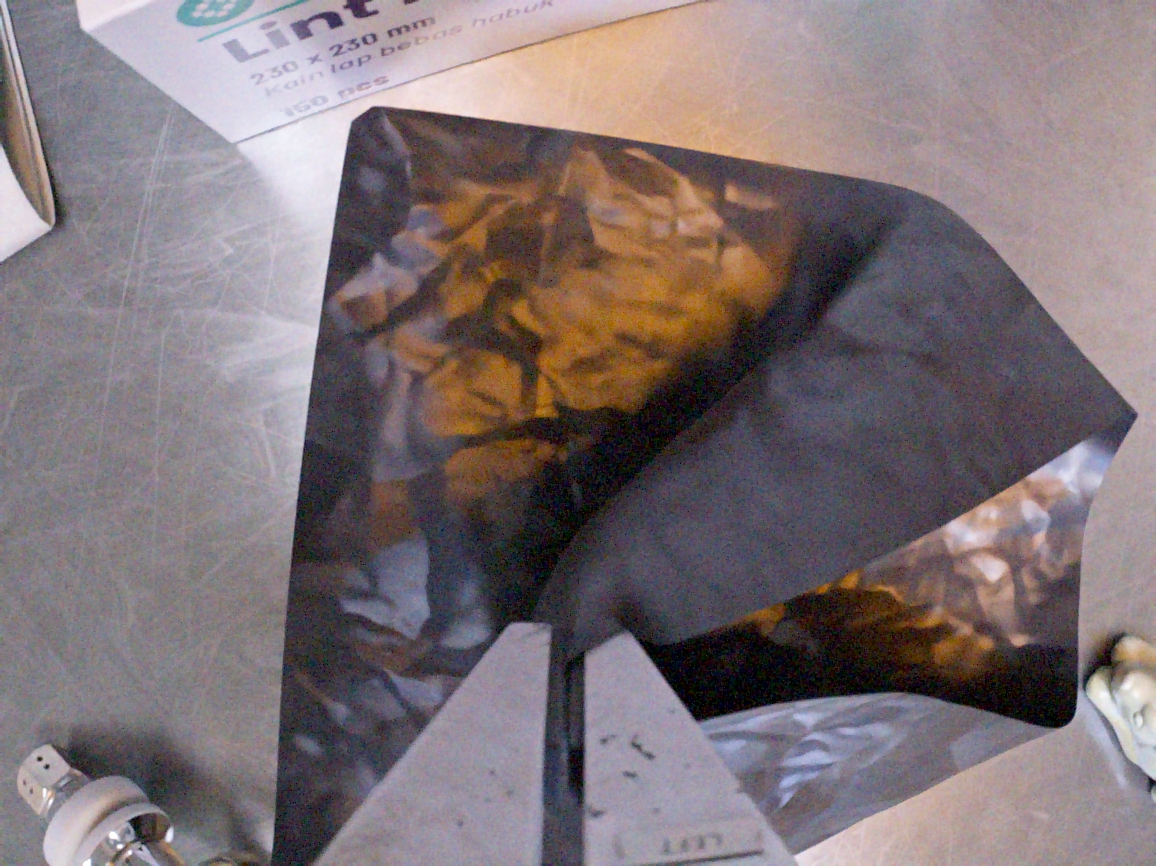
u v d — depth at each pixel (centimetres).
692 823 8.2
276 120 21.0
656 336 22.5
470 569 22.6
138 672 22.3
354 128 21.5
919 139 23.0
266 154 21.6
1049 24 23.0
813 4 22.5
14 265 21.2
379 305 21.6
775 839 7.9
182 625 22.3
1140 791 25.2
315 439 22.0
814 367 16.6
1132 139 23.5
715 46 22.3
